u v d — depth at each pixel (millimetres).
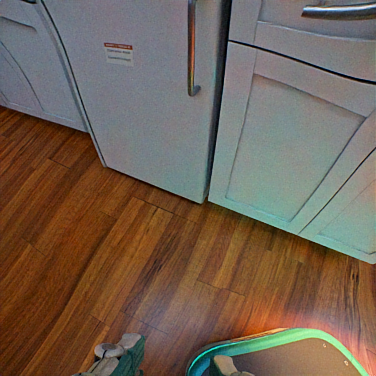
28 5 601
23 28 687
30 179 1060
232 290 792
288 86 401
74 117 1023
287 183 625
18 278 784
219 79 518
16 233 894
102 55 529
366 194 498
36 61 798
